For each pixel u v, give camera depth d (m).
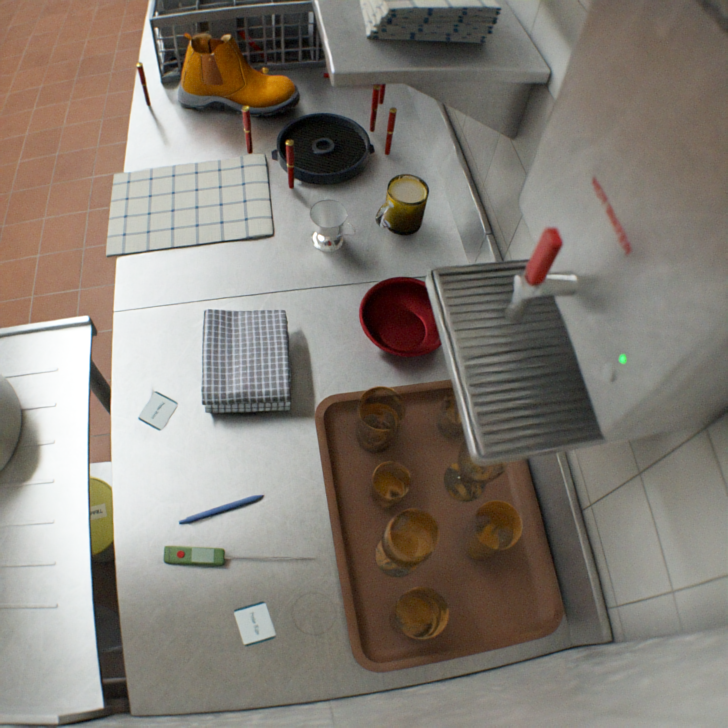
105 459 1.858
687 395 0.439
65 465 0.940
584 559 0.810
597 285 0.507
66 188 2.380
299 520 0.931
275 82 1.295
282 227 1.194
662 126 0.376
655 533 0.652
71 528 0.893
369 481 0.964
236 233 1.175
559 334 0.674
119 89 2.702
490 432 0.638
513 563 0.914
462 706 0.488
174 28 1.262
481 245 1.099
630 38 0.386
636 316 0.452
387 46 0.745
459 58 0.744
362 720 0.515
